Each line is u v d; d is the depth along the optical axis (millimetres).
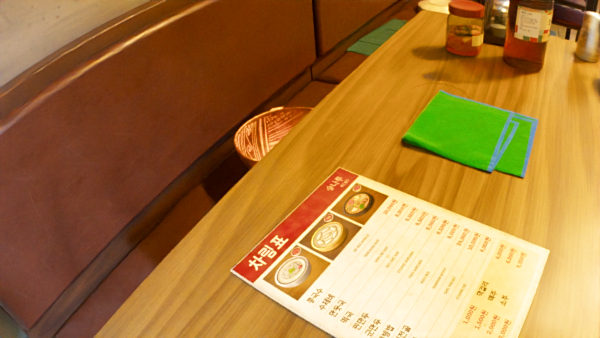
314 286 405
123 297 693
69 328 619
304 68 1246
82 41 577
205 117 896
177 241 815
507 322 355
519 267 407
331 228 468
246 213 496
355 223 473
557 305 366
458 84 741
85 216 635
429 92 718
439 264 420
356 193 513
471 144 583
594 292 370
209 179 974
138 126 717
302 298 394
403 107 679
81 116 584
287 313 384
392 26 1765
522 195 500
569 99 697
